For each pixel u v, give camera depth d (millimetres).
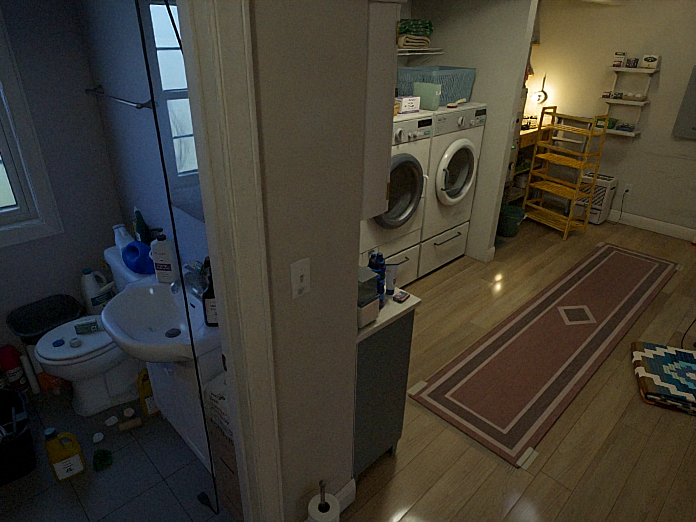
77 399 2373
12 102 2158
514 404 2497
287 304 1290
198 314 1883
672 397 2496
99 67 2239
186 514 1909
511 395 2559
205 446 1889
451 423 2369
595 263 4061
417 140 3066
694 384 2574
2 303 2421
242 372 1272
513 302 3459
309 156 1164
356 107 1222
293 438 1528
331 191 1262
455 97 3431
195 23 903
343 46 1122
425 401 2507
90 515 1898
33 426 2315
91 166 2502
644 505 1977
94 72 2310
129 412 2369
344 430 1747
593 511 1949
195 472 2090
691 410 2448
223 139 971
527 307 3388
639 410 2479
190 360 1699
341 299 1458
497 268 3957
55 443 1954
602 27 4548
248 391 1295
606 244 4435
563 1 4724
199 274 2032
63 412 2402
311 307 1367
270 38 976
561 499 1997
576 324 3198
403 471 2112
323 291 1382
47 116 2284
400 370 1930
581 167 4201
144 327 1905
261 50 971
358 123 1247
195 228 1999
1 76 2099
